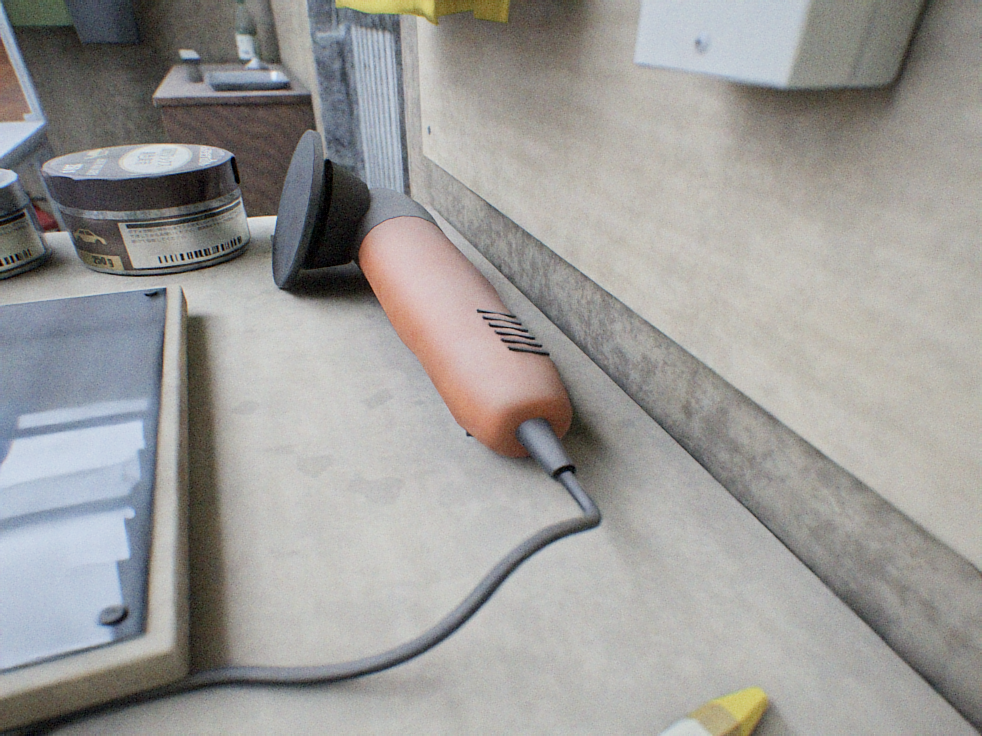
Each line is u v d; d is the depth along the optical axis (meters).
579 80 0.305
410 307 0.330
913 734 0.183
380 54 1.058
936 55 0.149
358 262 0.428
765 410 0.249
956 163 0.150
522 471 0.284
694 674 0.199
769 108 0.199
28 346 0.330
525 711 0.187
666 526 0.255
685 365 0.294
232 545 0.243
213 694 0.191
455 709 0.188
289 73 1.927
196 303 0.436
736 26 0.159
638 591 0.227
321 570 0.233
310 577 0.230
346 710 0.187
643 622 0.215
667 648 0.207
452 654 0.203
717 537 0.250
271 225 0.590
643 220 0.278
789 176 0.197
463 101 0.469
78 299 0.382
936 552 0.191
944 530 0.172
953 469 0.166
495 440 0.262
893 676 0.199
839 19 0.143
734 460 0.274
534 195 0.382
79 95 2.118
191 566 0.234
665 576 0.233
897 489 0.183
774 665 0.202
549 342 0.393
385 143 1.150
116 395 0.290
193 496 0.266
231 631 0.210
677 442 0.314
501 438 0.262
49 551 0.208
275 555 0.239
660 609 0.220
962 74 0.145
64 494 0.232
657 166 0.260
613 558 0.240
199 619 0.214
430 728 0.183
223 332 0.398
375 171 1.314
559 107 0.330
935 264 0.159
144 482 0.238
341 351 0.379
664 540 0.248
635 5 0.253
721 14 0.163
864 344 0.184
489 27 0.396
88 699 0.179
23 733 0.176
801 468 0.237
